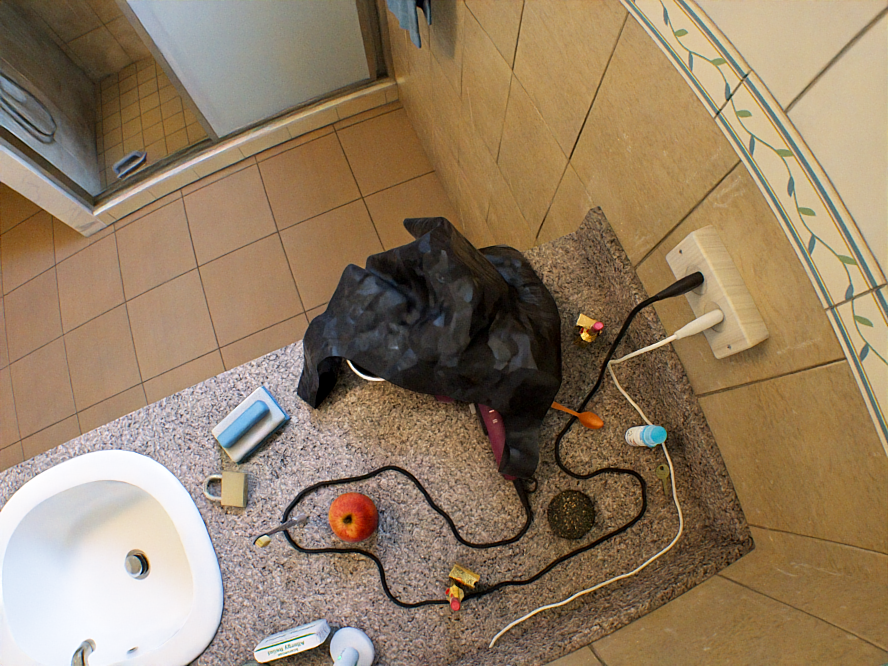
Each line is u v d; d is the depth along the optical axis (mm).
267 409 669
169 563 769
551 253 754
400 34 1344
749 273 429
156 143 1756
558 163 753
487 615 632
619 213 636
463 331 594
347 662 550
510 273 724
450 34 950
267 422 677
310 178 1733
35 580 684
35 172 1272
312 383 677
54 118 1455
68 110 1574
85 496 737
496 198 1155
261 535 492
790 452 447
